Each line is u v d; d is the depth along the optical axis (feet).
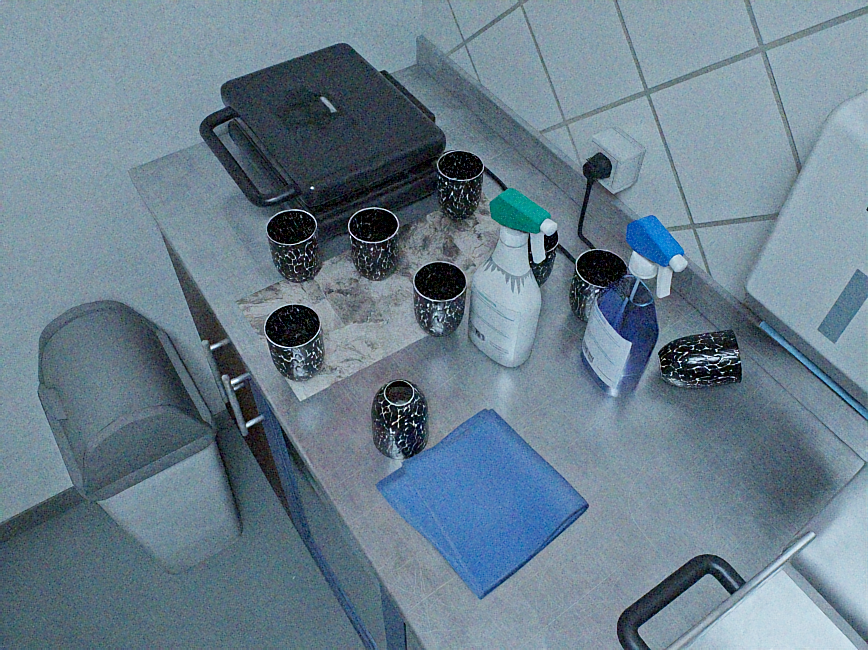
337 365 3.403
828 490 3.043
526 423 3.229
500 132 4.434
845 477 3.080
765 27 2.709
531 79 4.047
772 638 2.259
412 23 4.714
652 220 2.744
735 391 3.344
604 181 3.644
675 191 3.485
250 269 3.768
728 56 2.904
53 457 5.513
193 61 4.043
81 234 4.372
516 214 2.800
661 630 2.690
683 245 3.599
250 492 6.119
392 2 4.520
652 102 3.361
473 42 4.360
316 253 3.567
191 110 4.240
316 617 5.500
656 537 2.912
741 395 3.331
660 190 3.569
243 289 3.684
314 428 3.200
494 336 3.293
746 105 2.934
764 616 2.301
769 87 2.807
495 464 3.040
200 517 5.230
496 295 3.117
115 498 4.462
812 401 3.239
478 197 3.866
